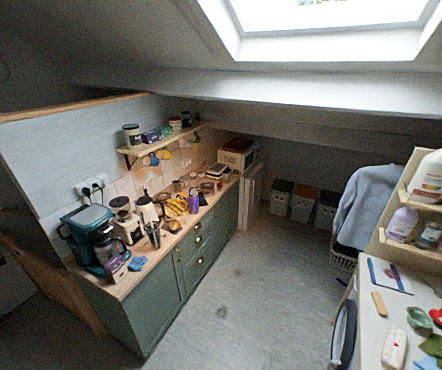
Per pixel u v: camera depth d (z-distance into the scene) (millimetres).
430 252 1136
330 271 2352
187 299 2089
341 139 1905
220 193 2022
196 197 1668
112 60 1665
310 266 2405
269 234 2824
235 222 2686
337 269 2374
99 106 1304
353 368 1156
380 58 951
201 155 2423
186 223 1667
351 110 1096
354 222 1436
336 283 2233
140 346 1507
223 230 2392
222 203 2178
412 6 882
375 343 990
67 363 1687
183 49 1237
